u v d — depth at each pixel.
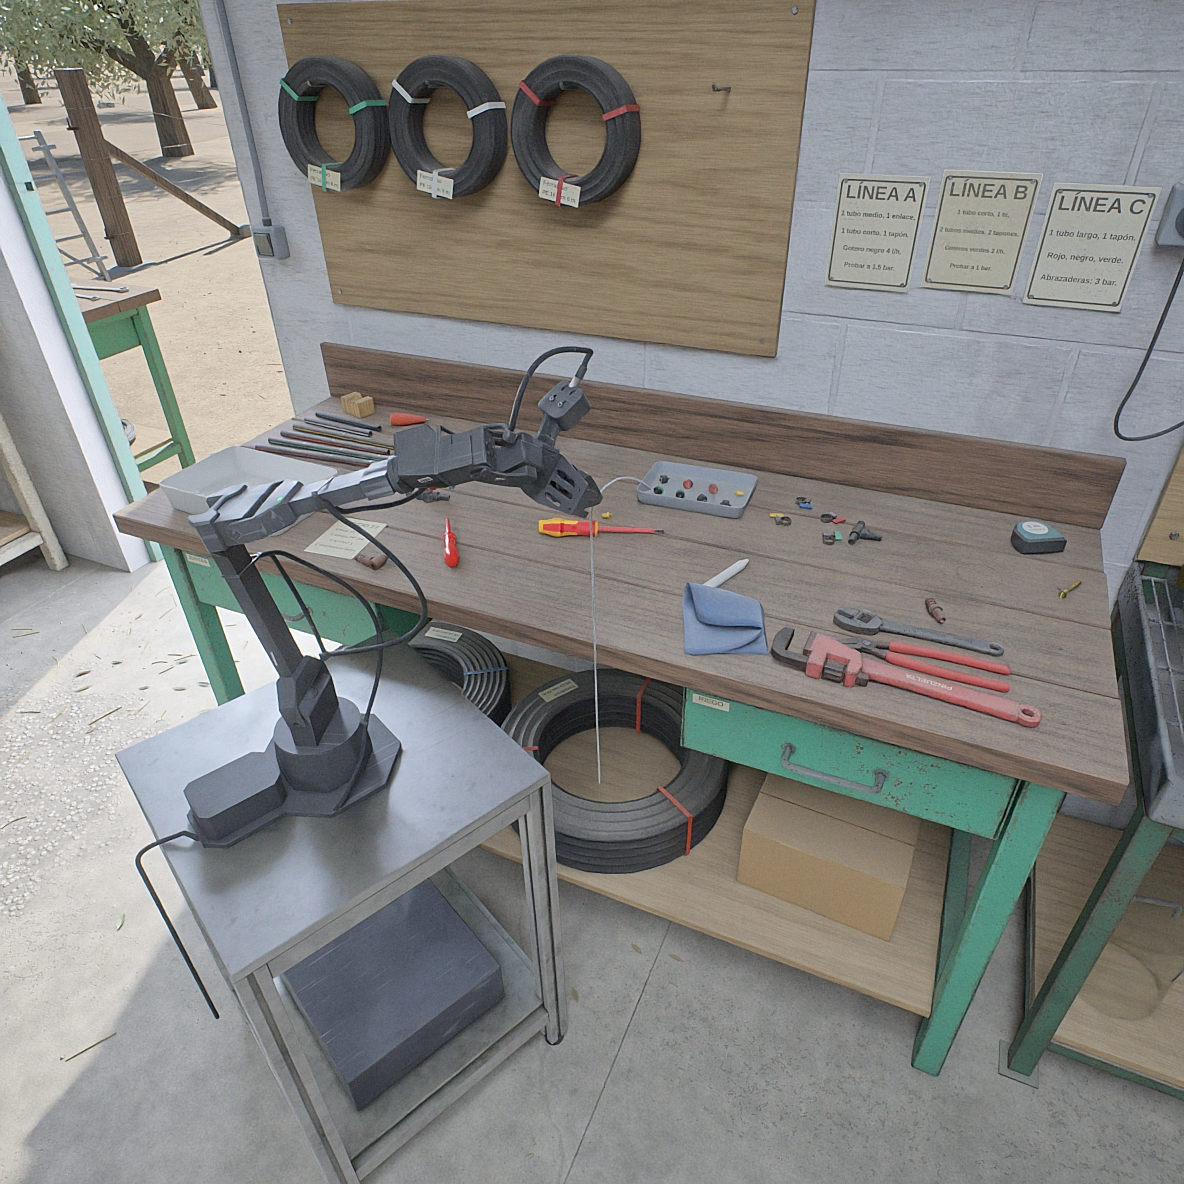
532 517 1.614
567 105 1.554
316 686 1.180
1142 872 1.224
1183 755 1.260
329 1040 1.406
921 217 1.425
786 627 1.267
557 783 1.954
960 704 1.146
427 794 1.193
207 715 1.338
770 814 1.654
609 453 1.848
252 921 1.028
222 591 1.709
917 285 1.489
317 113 1.773
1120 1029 1.501
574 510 0.960
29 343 2.623
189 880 1.079
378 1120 1.395
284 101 1.718
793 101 1.400
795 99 1.397
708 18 1.388
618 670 2.101
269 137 1.876
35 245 2.505
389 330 2.021
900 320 1.531
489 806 1.173
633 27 1.440
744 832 1.632
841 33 1.340
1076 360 1.450
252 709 1.348
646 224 1.610
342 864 1.096
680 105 1.475
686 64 1.437
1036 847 1.193
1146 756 1.223
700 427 1.767
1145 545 1.512
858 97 1.376
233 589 1.047
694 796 1.758
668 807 1.741
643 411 1.803
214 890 1.066
